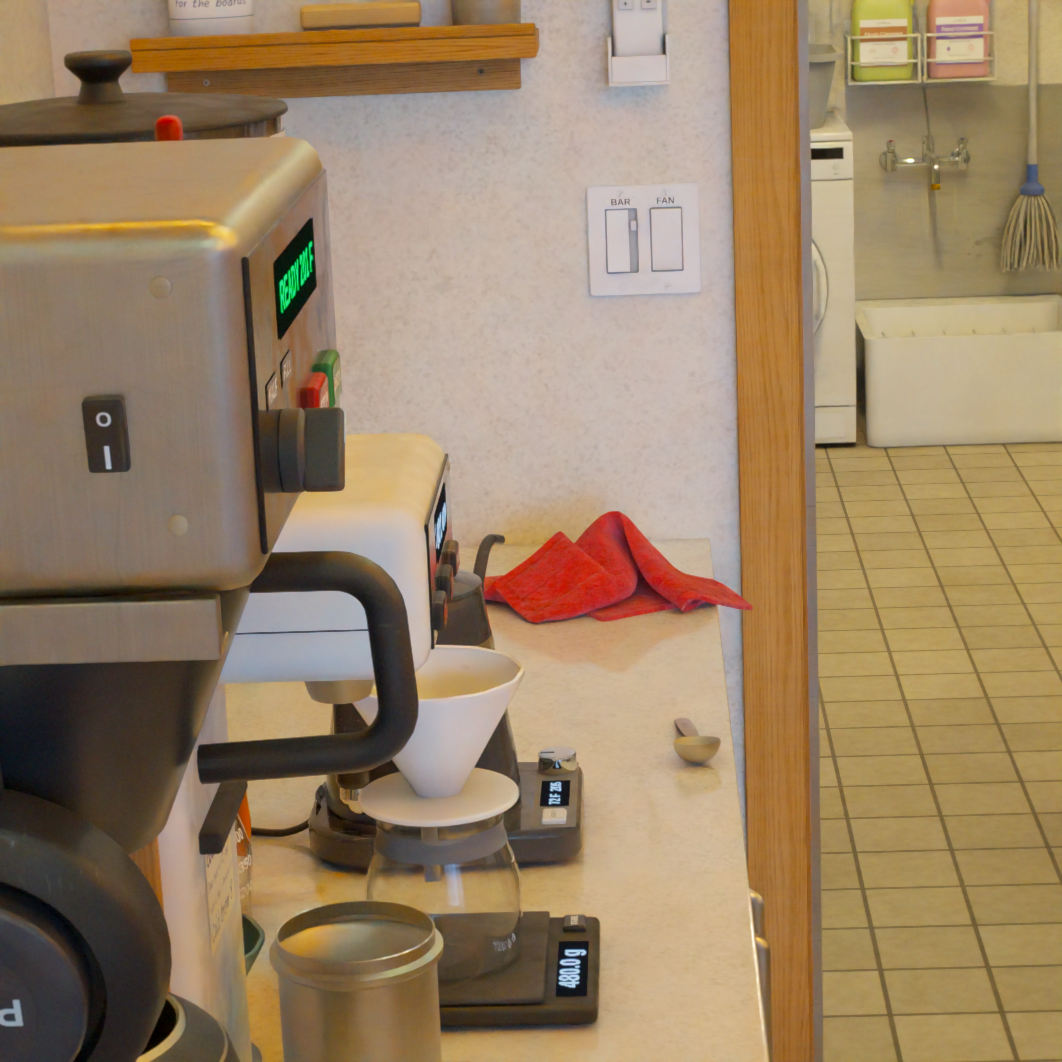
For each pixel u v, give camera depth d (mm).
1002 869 4390
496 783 1771
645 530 2889
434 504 1368
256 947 1649
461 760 1727
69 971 894
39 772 930
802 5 2949
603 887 1950
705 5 2749
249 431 848
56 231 833
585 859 2004
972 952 4075
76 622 861
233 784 1473
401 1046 1443
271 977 1819
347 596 1318
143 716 940
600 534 2663
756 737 2925
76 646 863
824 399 7320
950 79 7539
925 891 4314
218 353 837
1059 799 4688
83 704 920
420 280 2830
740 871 1968
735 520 2882
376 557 1313
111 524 851
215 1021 1052
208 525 850
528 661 2486
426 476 1400
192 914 1386
